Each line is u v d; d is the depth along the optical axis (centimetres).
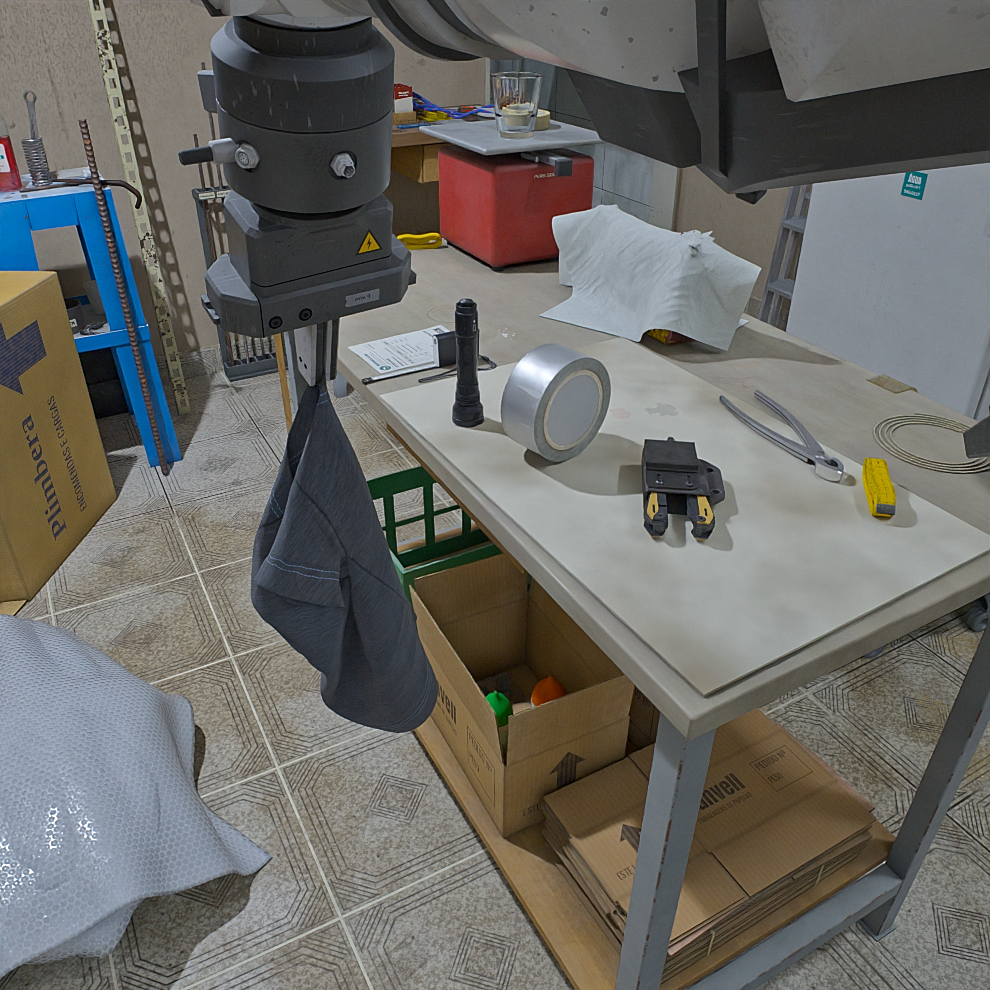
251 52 37.6
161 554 209.7
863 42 13.3
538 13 18.5
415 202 308.4
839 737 160.4
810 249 228.6
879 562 74.5
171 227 271.9
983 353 192.4
